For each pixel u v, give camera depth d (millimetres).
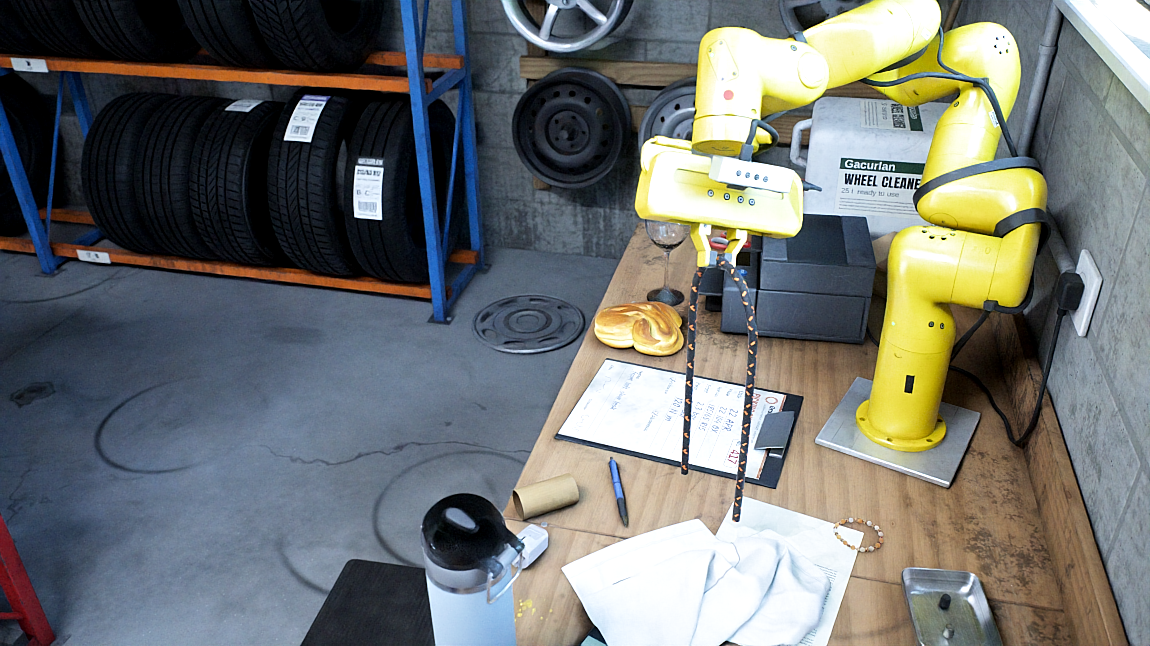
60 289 3698
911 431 1306
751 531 1188
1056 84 1458
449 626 870
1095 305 1153
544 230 3861
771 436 1334
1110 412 1059
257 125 3347
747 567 1090
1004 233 1177
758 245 1586
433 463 2723
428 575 858
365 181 3112
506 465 2710
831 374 1494
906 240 1202
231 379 3122
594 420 1391
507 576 870
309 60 3032
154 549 2438
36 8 3103
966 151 1229
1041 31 1600
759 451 1321
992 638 1020
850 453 1314
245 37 2999
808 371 1502
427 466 2712
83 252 3777
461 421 2898
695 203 1021
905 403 1285
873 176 2032
